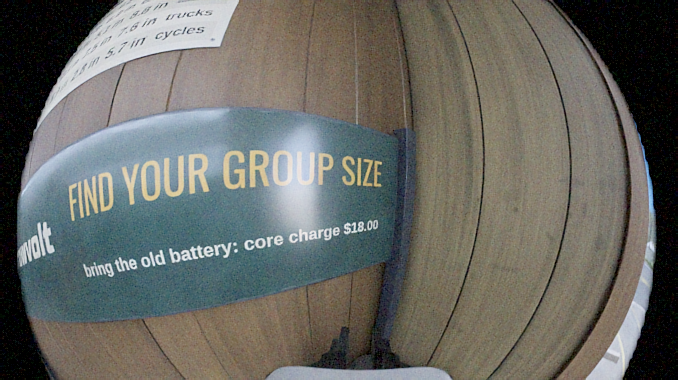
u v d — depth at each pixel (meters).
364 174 0.282
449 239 0.342
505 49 0.100
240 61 0.146
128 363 0.116
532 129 0.141
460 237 0.318
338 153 0.247
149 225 0.130
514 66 0.109
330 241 0.278
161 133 0.112
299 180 0.226
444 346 0.355
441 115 0.290
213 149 0.156
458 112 0.255
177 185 0.142
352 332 0.420
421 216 0.398
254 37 0.136
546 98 0.089
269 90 0.186
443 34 0.186
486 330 0.262
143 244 0.128
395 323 0.509
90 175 0.059
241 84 0.162
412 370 0.070
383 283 0.409
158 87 0.096
